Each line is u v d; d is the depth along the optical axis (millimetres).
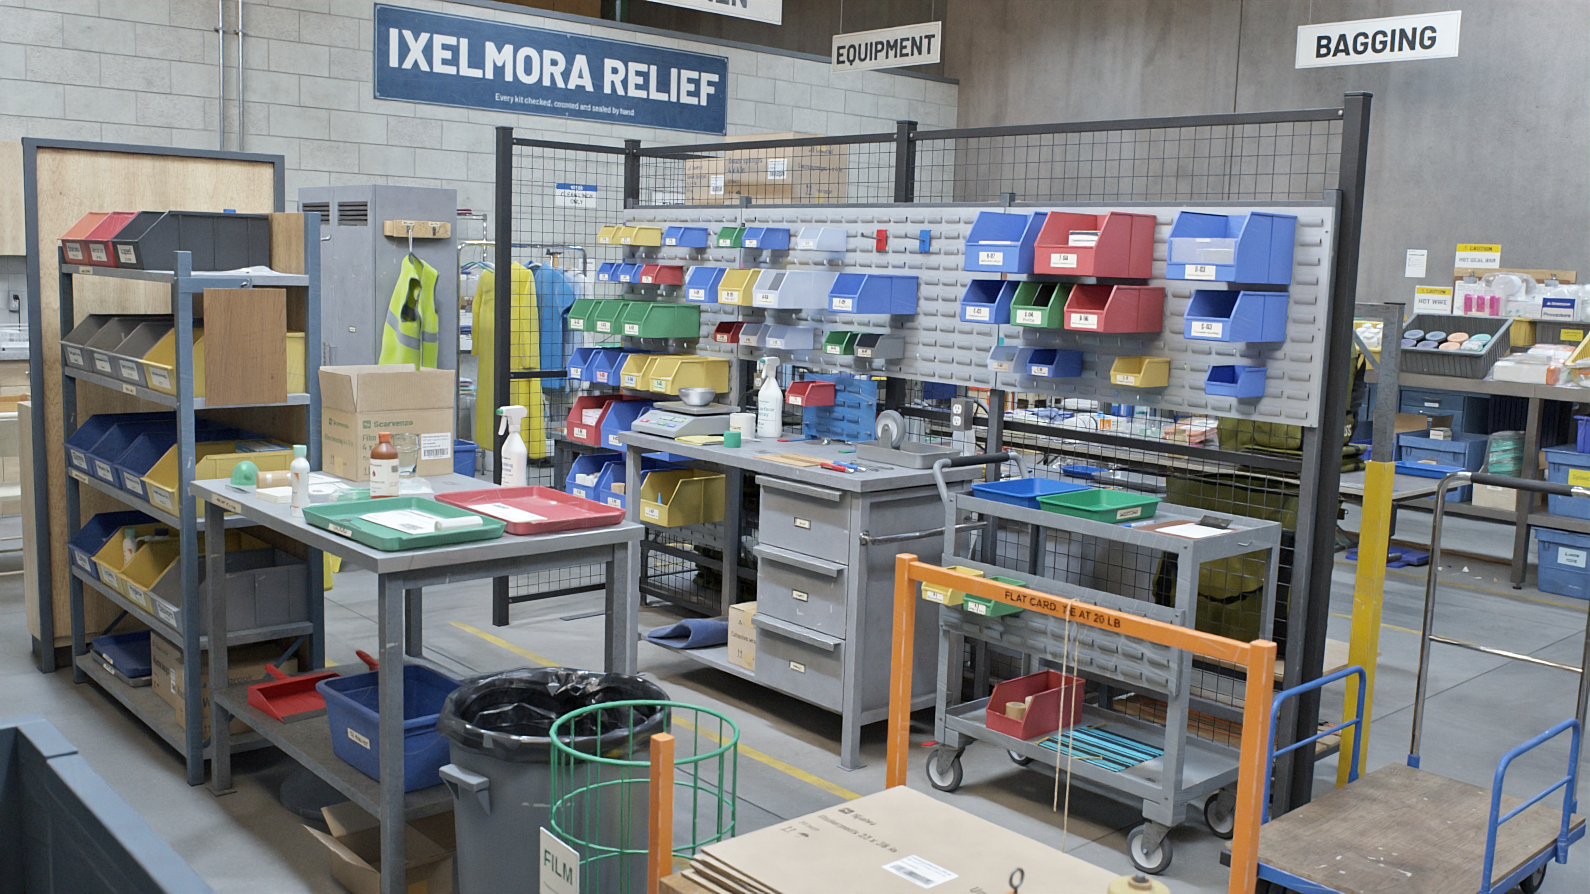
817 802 3977
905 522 4329
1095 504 3991
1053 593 3682
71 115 7961
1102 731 4009
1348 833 3391
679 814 3855
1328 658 4187
